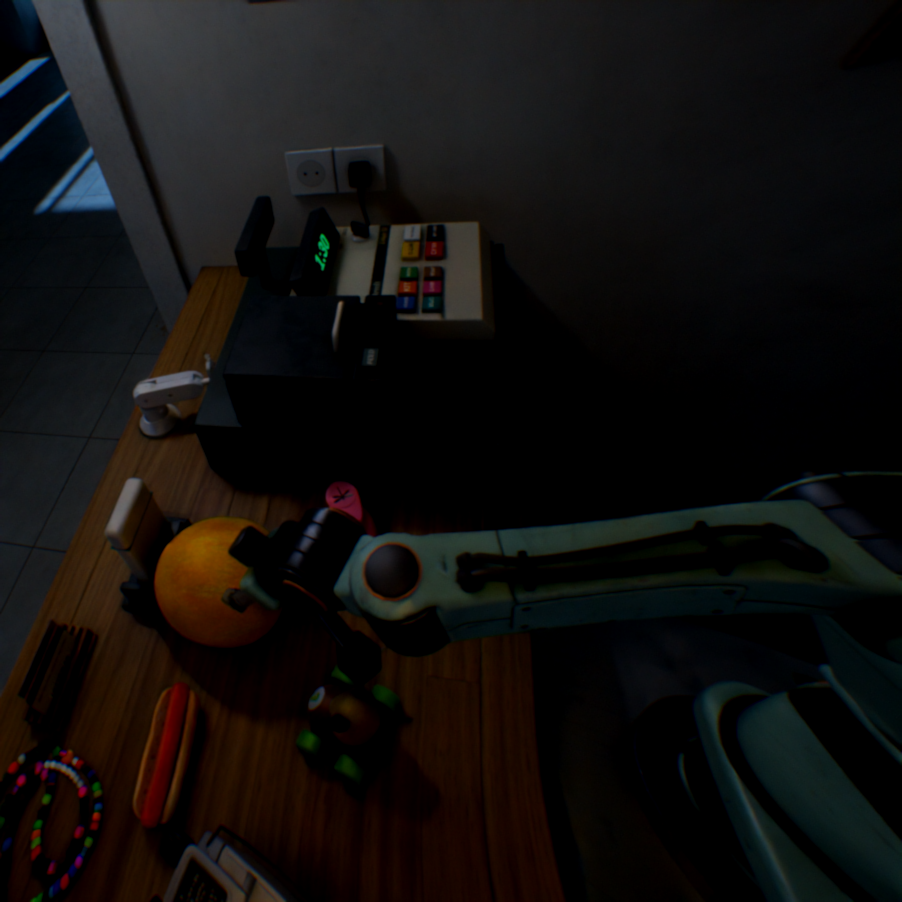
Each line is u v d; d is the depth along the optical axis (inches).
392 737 23.44
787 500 11.20
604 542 11.44
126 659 27.62
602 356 47.29
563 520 63.99
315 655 26.26
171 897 16.85
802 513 10.95
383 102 36.68
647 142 34.79
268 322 30.41
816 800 19.35
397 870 20.72
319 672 25.73
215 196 44.27
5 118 195.48
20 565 74.15
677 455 53.61
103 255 122.63
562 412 52.84
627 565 10.72
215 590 23.98
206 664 26.83
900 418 45.90
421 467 29.81
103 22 36.69
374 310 29.57
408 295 33.03
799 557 10.31
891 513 10.52
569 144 35.97
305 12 33.89
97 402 92.28
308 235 35.61
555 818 25.85
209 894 16.73
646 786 24.88
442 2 31.97
